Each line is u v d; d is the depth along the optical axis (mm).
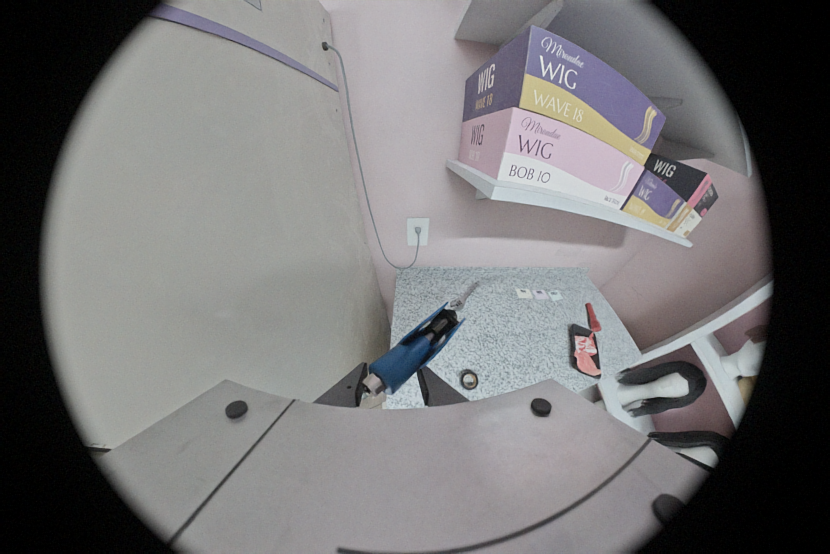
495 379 390
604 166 125
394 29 137
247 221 115
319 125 203
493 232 546
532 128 124
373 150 360
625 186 131
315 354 229
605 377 295
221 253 90
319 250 258
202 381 58
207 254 78
